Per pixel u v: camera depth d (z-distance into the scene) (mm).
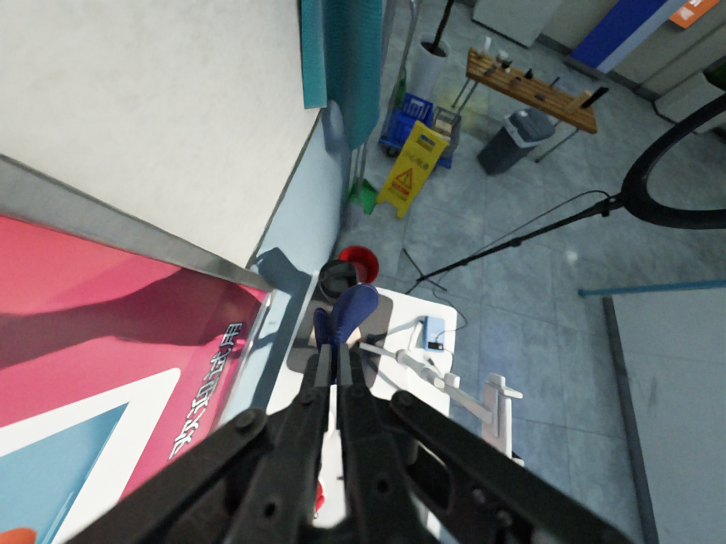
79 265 93
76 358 102
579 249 1843
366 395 66
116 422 133
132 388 138
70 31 76
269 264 322
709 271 2206
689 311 1272
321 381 74
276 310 428
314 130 351
